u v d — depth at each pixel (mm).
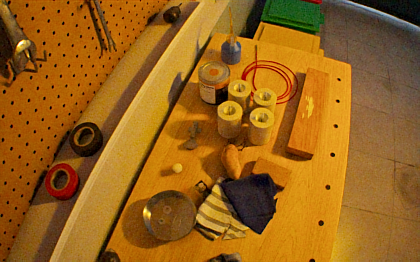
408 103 2146
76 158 468
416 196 1662
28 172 402
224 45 1079
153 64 591
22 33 296
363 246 1516
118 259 546
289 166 877
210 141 937
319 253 716
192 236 764
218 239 758
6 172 350
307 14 1820
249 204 800
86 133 494
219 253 735
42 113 412
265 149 914
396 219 1588
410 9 2676
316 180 845
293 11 1838
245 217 778
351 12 2934
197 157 905
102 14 468
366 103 2149
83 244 653
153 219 782
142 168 936
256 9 2290
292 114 988
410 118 2053
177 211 795
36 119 400
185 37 995
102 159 462
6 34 291
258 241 750
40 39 360
